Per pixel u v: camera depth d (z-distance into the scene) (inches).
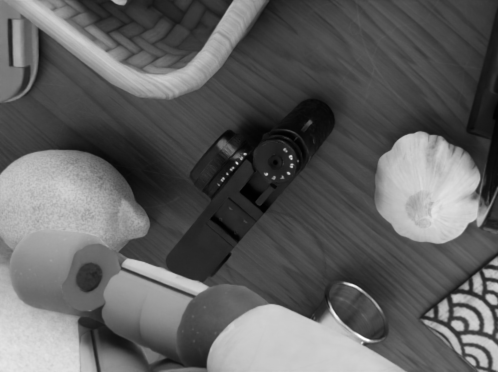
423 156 14.62
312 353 4.53
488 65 13.88
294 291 18.27
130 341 5.95
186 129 17.67
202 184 16.14
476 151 15.63
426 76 15.44
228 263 18.59
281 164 14.33
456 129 15.62
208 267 15.71
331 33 15.78
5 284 18.24
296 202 17.42
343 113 16.31
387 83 15.76
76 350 18.07
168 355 5.34
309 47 16.04
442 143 14.77
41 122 18.95
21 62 17.84
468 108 15.37
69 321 18.65
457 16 14.78
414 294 17.27
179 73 14.17
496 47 13.85
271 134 14.52
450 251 16.61
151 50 15.75
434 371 17.81
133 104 17.89
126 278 5.53
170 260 15.96
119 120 18.17
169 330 5.21
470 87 15.21
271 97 16.72
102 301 5.54
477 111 14.07
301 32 15.98
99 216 16.68
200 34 16.30
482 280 16.42
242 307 5.08
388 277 17.33
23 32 17.59
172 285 5.38
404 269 17.13
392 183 14.85
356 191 16.85
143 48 15.67
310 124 14.50
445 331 17.21
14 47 17.75
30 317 17.96
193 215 18.43
